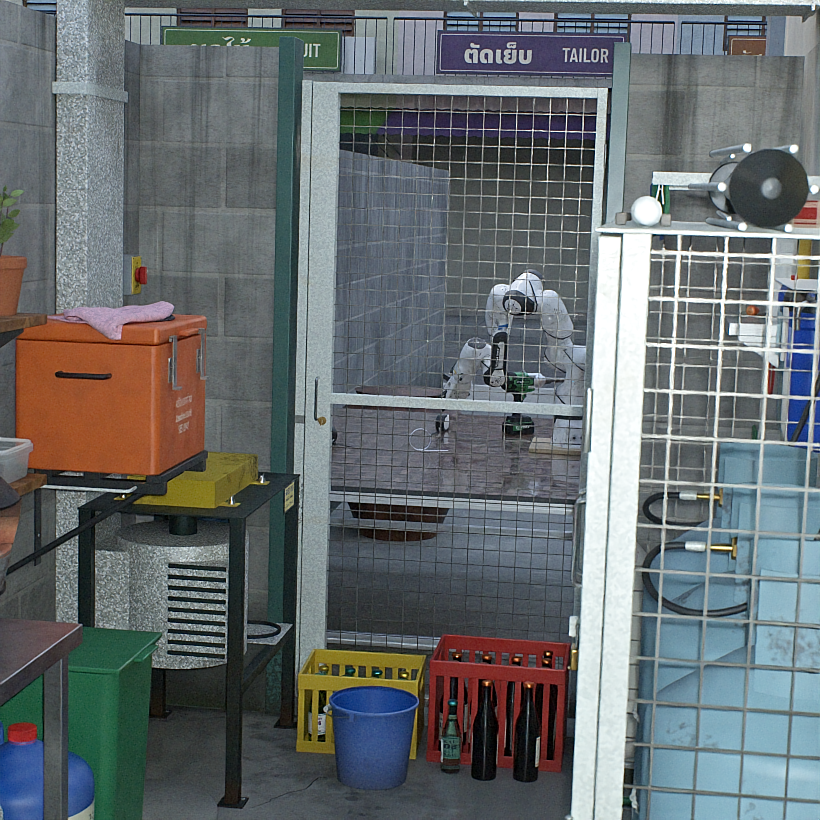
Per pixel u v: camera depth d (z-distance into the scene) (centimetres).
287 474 482.8
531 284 588.0
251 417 492.4
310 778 448.2
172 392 380.4
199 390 403.8
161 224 488.8
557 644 483.7
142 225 489.7
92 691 350.6
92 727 352.1
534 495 506.5
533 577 699.2
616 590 172.7
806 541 203.8
